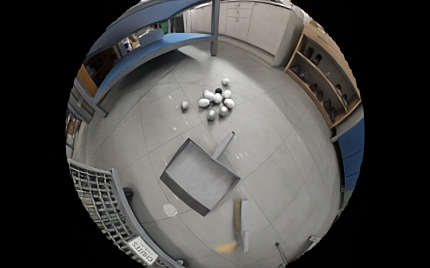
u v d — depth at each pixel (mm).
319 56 255
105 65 397
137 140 368
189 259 119
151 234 173
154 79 567
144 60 394
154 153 351
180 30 1433
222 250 172
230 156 365
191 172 330
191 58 708
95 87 308
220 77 566
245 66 671
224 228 238
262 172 339
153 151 355
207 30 1066
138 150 349
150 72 627
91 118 402
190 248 170
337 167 293
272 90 555
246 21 495
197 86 519
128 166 310
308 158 359
